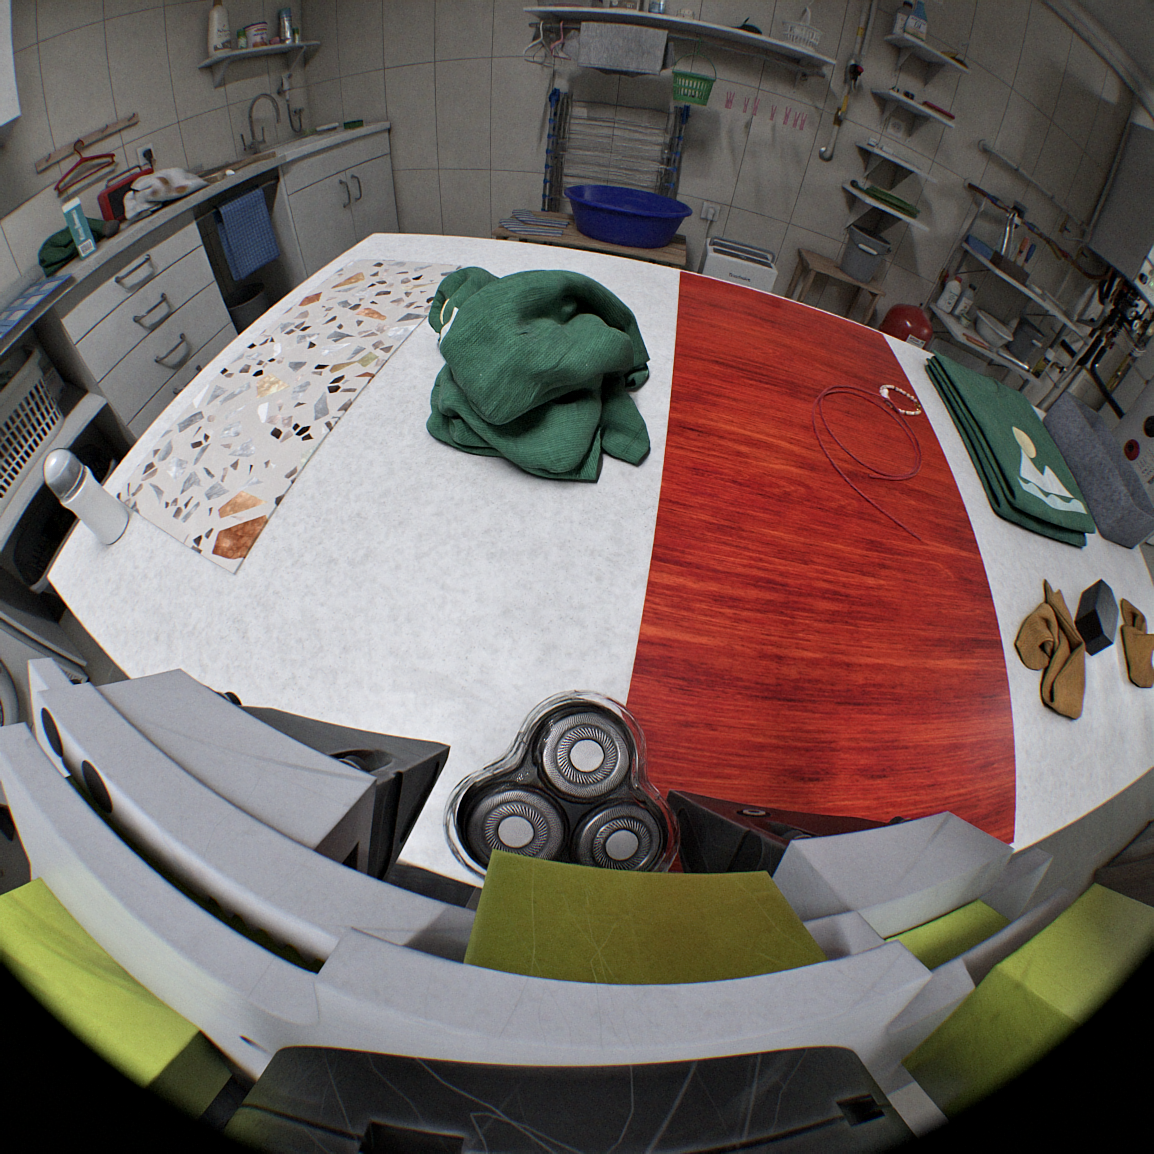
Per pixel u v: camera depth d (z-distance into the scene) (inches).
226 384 15.10
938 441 16.48
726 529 12.47
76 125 17.33
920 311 61.51
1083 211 33.36
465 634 9.95
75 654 25.35
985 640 9.80
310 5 41.86
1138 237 21.54
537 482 13.20
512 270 22.69
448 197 77.49
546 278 11.80
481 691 9.07
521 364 11.12
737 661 9.82
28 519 27.56
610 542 12.03
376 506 12.11
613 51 43.43
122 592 8.61
